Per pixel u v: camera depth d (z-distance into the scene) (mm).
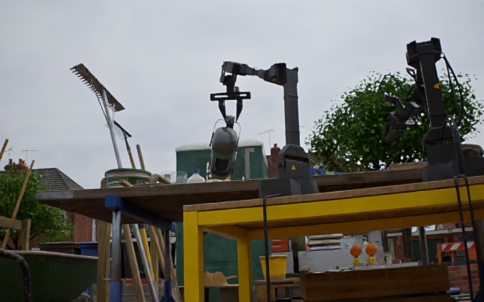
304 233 1374
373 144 13881
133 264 2260
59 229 17649
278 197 980
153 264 3087
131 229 8383
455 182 845
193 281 986
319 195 952
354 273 1434
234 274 5143
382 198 910
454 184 869
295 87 1295
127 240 2302
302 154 1243
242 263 1407
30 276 1961
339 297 1416
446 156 1096
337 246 8065
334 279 1435
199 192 1431
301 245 8191
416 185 893
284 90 1286
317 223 1363
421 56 1156
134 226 2481
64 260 2114
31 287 1980
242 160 5548
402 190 900
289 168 1200
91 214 1811
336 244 8119
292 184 1052
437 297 1380
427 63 1148
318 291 1429
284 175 1196
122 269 5970
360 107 15127
